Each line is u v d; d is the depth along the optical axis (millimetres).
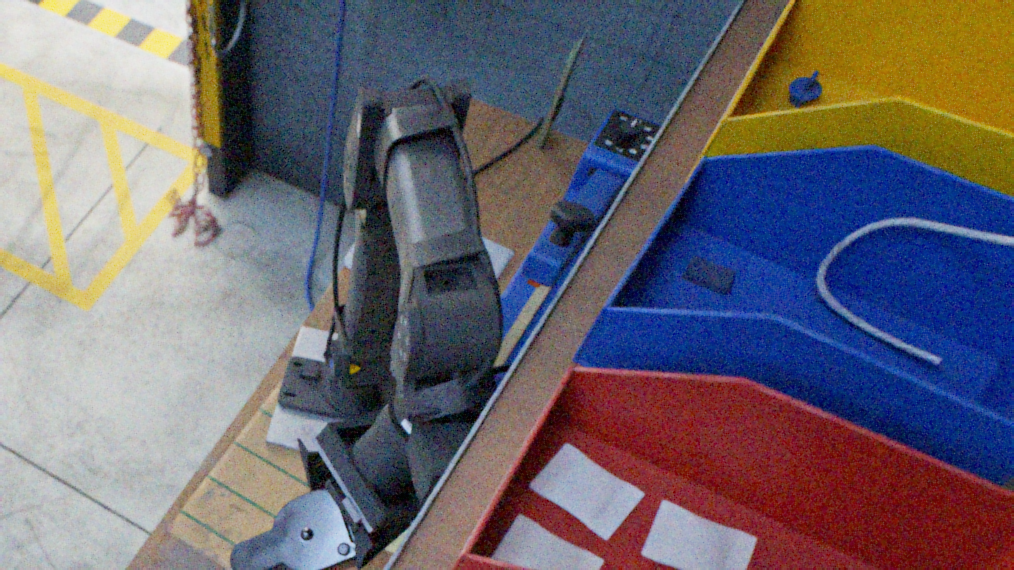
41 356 2283
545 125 1216
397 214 657
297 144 2279
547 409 489
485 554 515
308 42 1998
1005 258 485
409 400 620
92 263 2379
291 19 1973
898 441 461
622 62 1629
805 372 462
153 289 2331
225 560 1066
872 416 459
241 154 2361
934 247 503
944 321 534
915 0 559
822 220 530
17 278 2382
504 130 1275
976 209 475
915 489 431
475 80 1833
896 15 571
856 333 547
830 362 448
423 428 623
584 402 514
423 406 615
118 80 2621
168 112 2557
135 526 2083
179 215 2387
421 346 594
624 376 478
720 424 468
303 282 2299
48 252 2406
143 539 2069
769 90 623
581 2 1584
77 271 2374
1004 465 435
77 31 2712
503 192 1235
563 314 574
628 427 510
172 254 2368
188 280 2332
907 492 435
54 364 2270
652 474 524
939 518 437
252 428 1129
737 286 566
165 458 2143
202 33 1948
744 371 485
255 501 1091
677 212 583
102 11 2734
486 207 1228
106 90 2610
